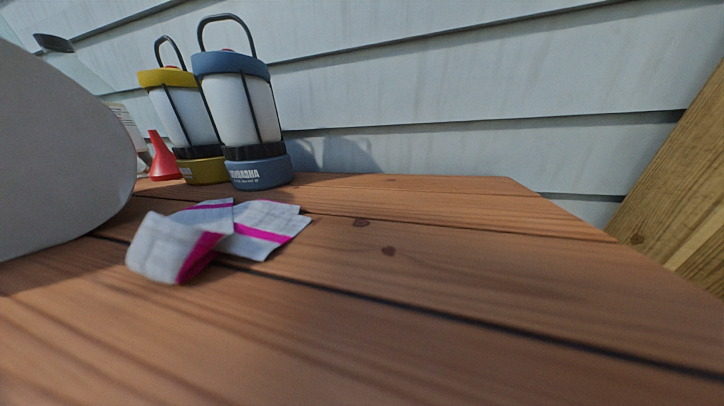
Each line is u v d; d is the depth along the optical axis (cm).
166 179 36.7
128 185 19.0
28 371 7.4
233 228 15.7
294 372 6.9
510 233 14.7
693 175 19.3
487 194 21.9
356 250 13.3
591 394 5.9
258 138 24.6
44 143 14.8
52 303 10.4
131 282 11.6
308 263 12.3
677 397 5.8
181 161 29.7
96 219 17.7
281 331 8.3
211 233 11.2
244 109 23.0
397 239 14.3
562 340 7.6
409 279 10.6
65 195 16.0
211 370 7.1
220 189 29.2
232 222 16.2
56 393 6.7
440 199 20.9
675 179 20.5
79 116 15.9
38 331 8.9
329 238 14.9
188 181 31.3
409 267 11.5
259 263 12.6
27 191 14.6
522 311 8.5
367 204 20.7
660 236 21.3
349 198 22.7
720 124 17.9
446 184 25.6
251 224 16.7
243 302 9.8
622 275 10.1
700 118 19.1
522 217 16.3
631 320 7.9
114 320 9.2
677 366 6.7
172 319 9.1
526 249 12.4
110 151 17.6
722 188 17.4
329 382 6.6
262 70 23.2
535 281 10.0
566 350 7.1
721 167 17.6
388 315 8.7
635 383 6.1
